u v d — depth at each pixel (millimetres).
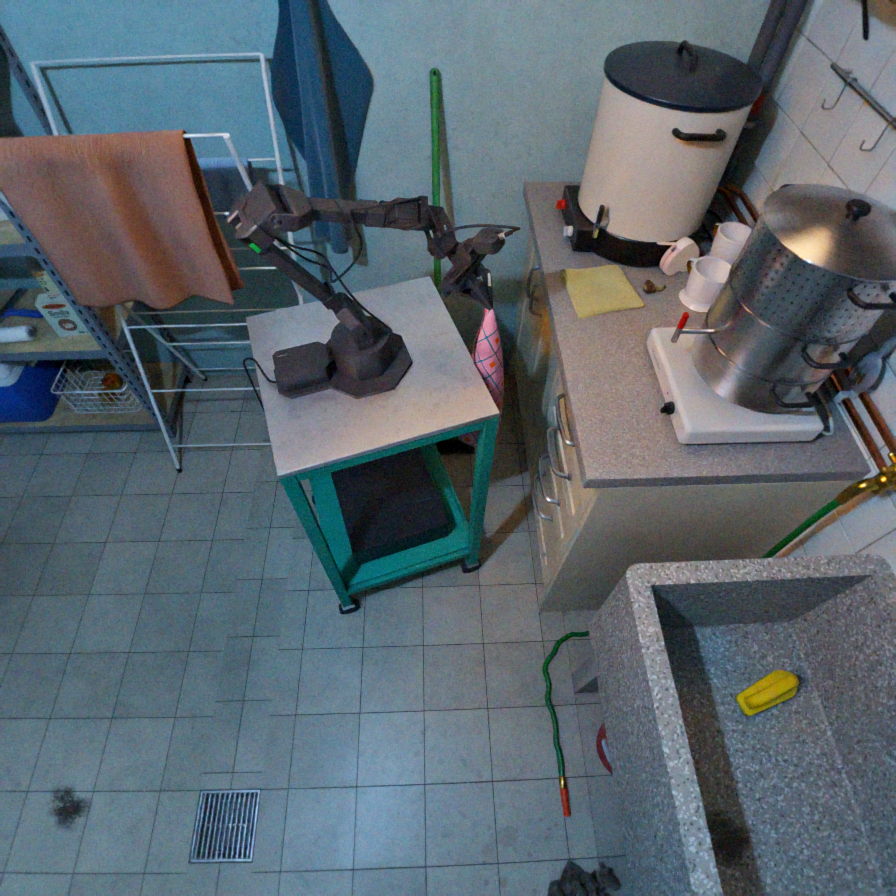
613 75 1180
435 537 1730
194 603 1841
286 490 1100
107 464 2149
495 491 2106
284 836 1475
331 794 1535
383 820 1502
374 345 1133
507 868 1442
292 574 1906
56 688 1677
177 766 1565
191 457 2174
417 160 1645
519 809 1521
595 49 1406
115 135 1084
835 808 1085
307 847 1462
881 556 1084
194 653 1748
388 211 930
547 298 1410
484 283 1070
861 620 1084
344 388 1161
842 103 1144
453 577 1909
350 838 1476
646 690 951
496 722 1649
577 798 1537
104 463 2151
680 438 1107
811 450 1134
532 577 1913
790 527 1332
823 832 1061
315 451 1080
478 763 1586
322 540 1328
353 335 1121
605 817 1511
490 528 2017
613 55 1239
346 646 1771
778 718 1183
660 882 896
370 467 1783
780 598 1148
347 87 1460
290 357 1149
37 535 1971
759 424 1082
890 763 1004
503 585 1895
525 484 2125
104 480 2107
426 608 1846
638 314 1360
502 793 1543
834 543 1220
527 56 1416
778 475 1105
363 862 1445
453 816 1510
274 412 1133
